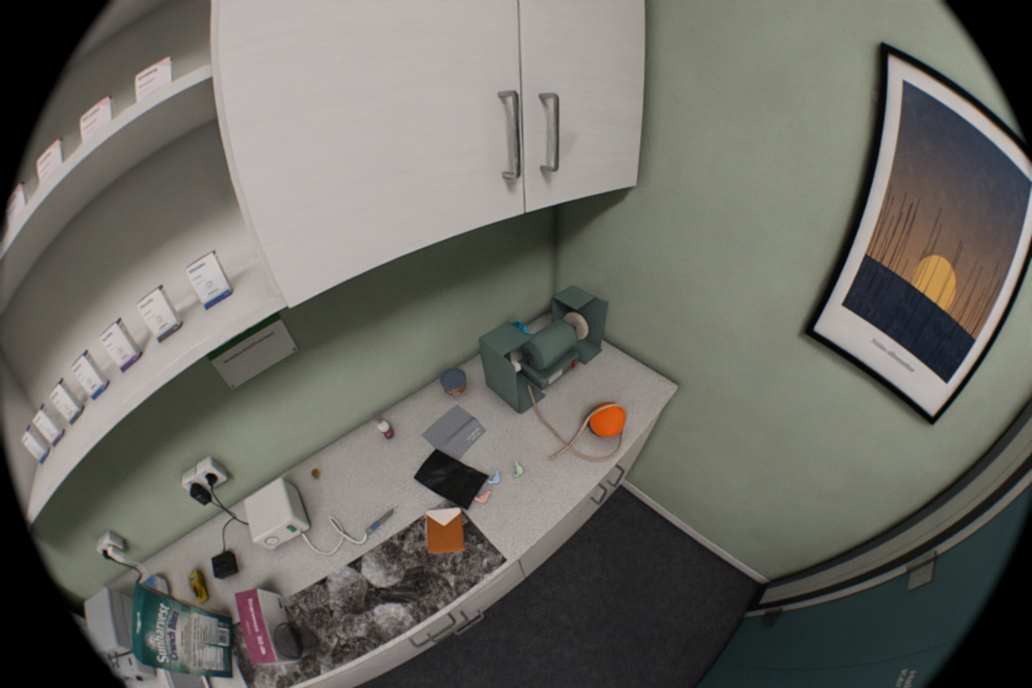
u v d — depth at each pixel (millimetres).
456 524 612
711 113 483
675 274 780
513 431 826
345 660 315
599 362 1023
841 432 510
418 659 783
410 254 713
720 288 690
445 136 338
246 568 416
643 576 1100
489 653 843
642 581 1080
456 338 965
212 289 289
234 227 376
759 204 513
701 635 793
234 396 500
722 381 799
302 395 649
